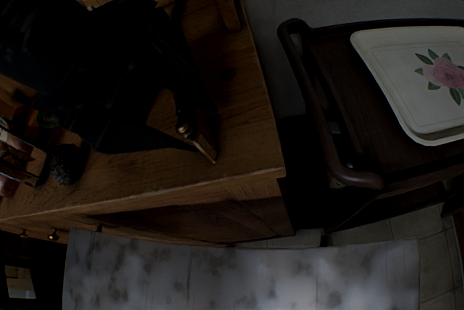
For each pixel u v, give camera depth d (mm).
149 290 201
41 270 1138
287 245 928
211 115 199
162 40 97
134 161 210
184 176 182
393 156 280
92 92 83
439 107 270
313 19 453
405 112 293
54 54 72
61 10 65
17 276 1164
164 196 195
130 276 214
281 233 712
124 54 85
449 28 286
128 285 210
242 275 180
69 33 73
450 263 606
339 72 369
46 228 451
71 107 79
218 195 244
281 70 621
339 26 391
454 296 534
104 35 79
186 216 339
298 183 1024
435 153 253
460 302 505
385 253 146
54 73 78
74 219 335
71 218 327
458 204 682
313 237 903
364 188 273
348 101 341
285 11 436
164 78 136
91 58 83
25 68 67
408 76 312
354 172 231
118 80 89
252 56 215
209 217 358
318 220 925
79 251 254
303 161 1057
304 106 789
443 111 265
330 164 247
